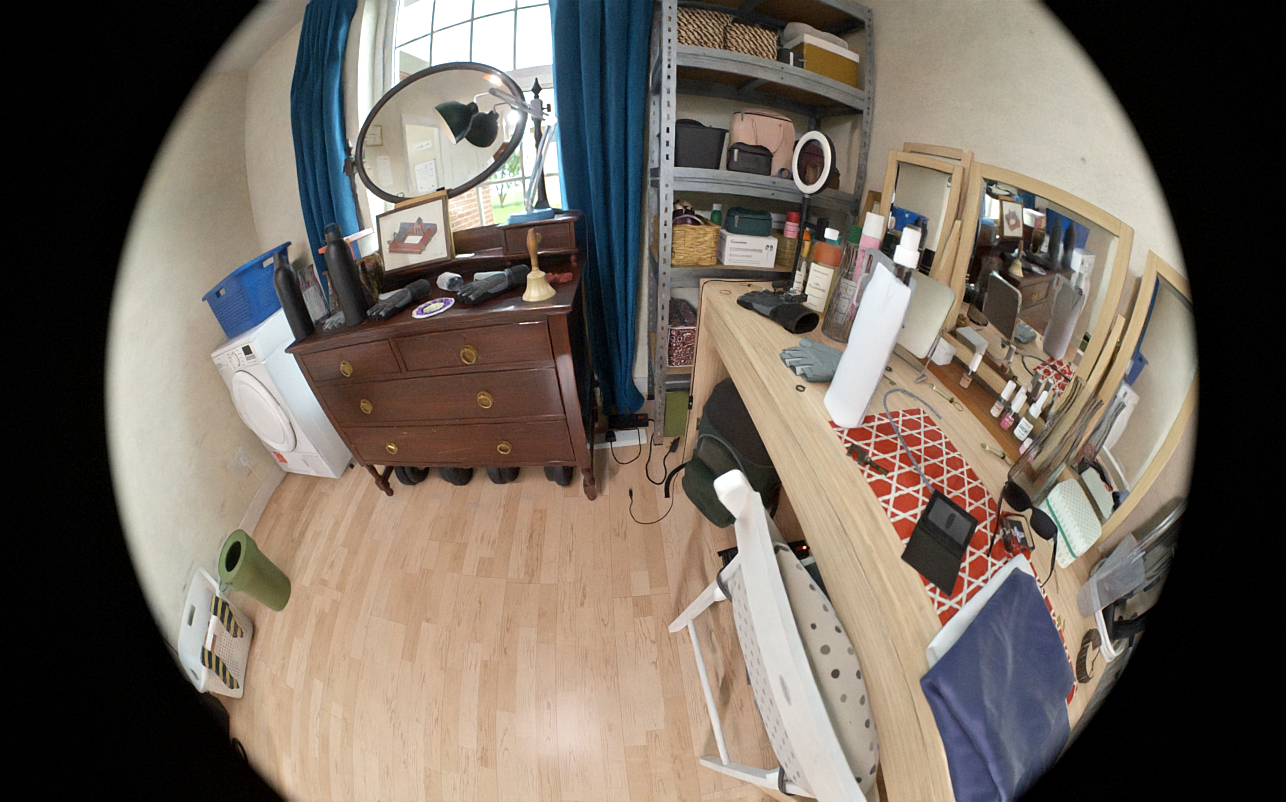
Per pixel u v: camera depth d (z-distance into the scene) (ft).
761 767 1.385
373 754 0.867
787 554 1.036
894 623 0.658
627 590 2.907
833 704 0.566
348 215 2.719
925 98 1.371
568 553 3.214
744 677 2.146
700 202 3.757
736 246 3.091
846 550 1.028
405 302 2.278
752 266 3.235
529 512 3.603
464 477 3.751
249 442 2.566
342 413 2.523
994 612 0.457
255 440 2.723
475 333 2.263
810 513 1.320
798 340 1.996
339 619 1.954
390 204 3.339
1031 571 0.515
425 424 2.751
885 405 1.430
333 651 1.609
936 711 0.346
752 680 1.088
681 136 2.337
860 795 0.227
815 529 1.268
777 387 1.578
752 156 2.519
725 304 2.433
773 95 2.767
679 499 3.834
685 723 1.822
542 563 3.090
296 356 2.005
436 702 1.654
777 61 1.801
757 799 1.109
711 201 3.758
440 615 2.417
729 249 3.109
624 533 3.450
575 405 2.806
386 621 2.173
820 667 0.672
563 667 2.219
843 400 1.275
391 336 2.141
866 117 2.074
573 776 1.347
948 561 0.724
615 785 1.309
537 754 1.478
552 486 3.938
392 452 2.902
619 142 2.802
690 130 2.300
